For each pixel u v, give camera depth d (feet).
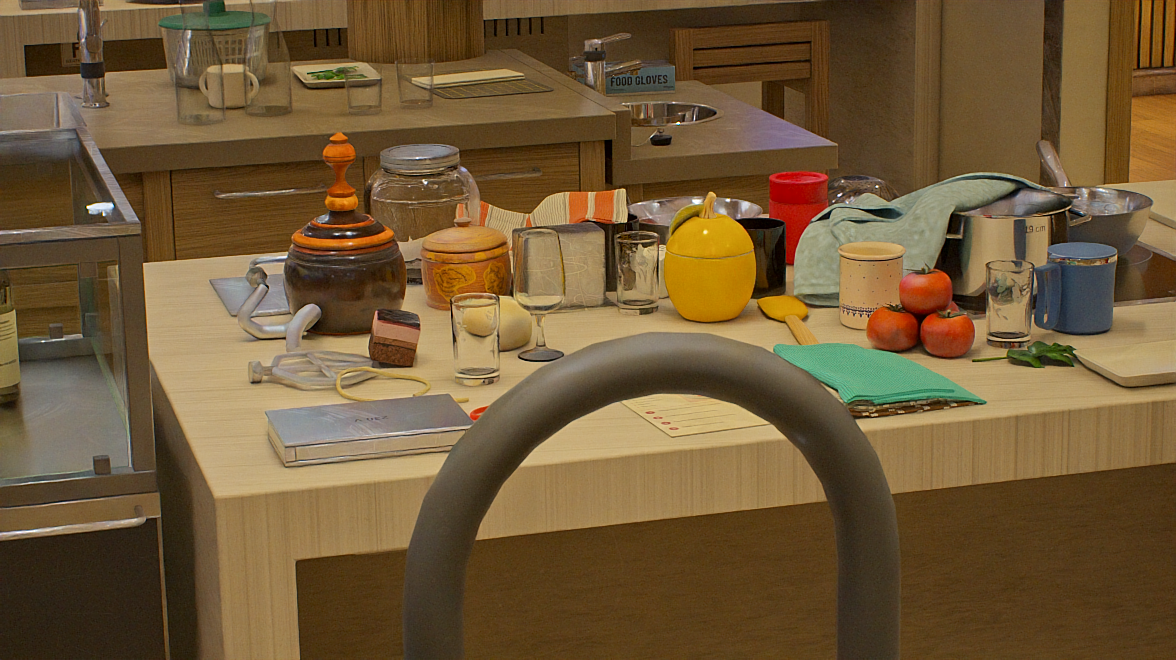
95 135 15.783
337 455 8.860
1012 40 22.059
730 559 10.142
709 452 8.992
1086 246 10.437
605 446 8.993
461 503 3.645
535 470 8.824
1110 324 10.404
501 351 10.288
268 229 15.829
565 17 23.419
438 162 11.350
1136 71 34.102
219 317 10.929
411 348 10.062
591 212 11.338
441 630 3.683
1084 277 10.287
